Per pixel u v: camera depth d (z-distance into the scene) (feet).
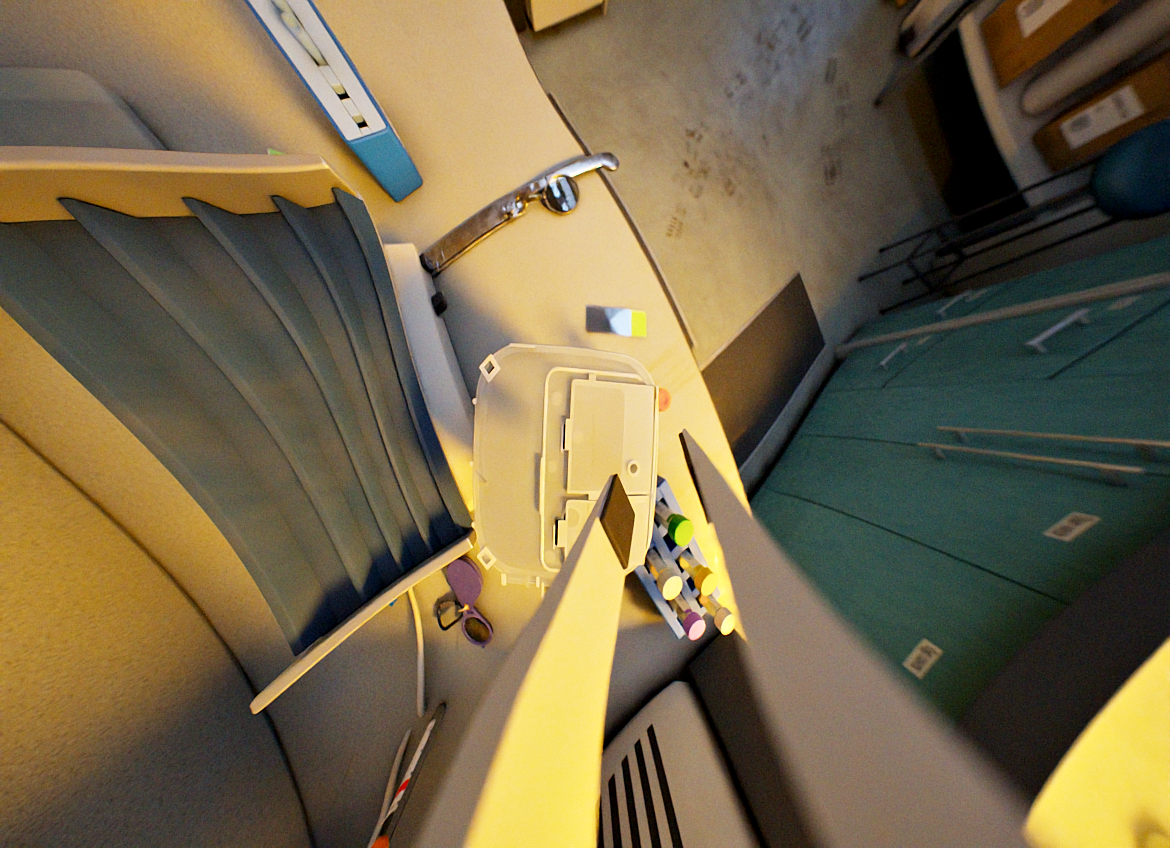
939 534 2.024
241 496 0.503
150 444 0.483
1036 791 1.316
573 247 1.044
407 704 0.831
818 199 5.340
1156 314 2.867
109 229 0.500
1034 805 1.301
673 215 4.435
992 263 5.433
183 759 0.700
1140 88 4.696
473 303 0.967
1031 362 2.902
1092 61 4.803
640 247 1.094
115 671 0.688
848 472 2.753
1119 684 1.437
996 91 5.063
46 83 0.804
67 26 0.819
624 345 1.058
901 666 1.649
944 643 1.669
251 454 0.520
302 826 0.779
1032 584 1.763
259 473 0.520
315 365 0.522
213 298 0.526
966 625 1.698
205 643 0.753
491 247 0.988
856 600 1.906
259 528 0.503
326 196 0.562
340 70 0.732
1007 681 1.484
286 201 0.538
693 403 1.096
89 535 0.732
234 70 0.864
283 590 0.498
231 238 0.519
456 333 0.951
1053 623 1.577
